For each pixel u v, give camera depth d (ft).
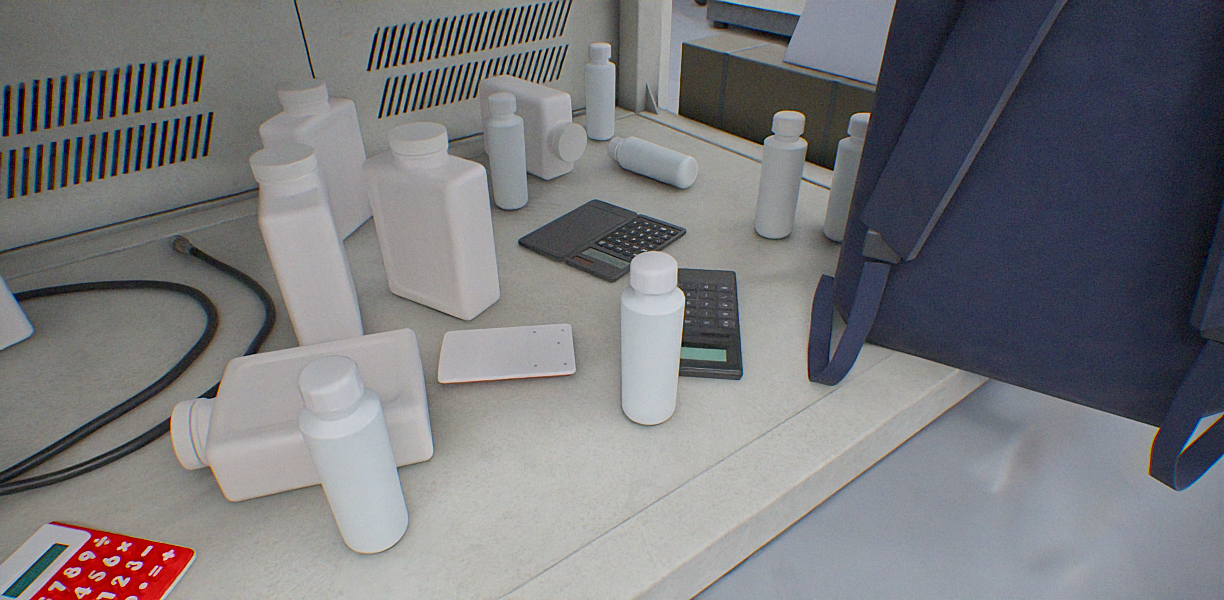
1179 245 1.553
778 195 2.629
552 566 1.503
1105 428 2.453
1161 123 1.461
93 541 1.559
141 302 2.470
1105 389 1.813
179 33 2.776
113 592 1.466
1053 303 1.762
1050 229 1.678
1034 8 1.378
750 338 2.206
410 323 2.321
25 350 2.241
